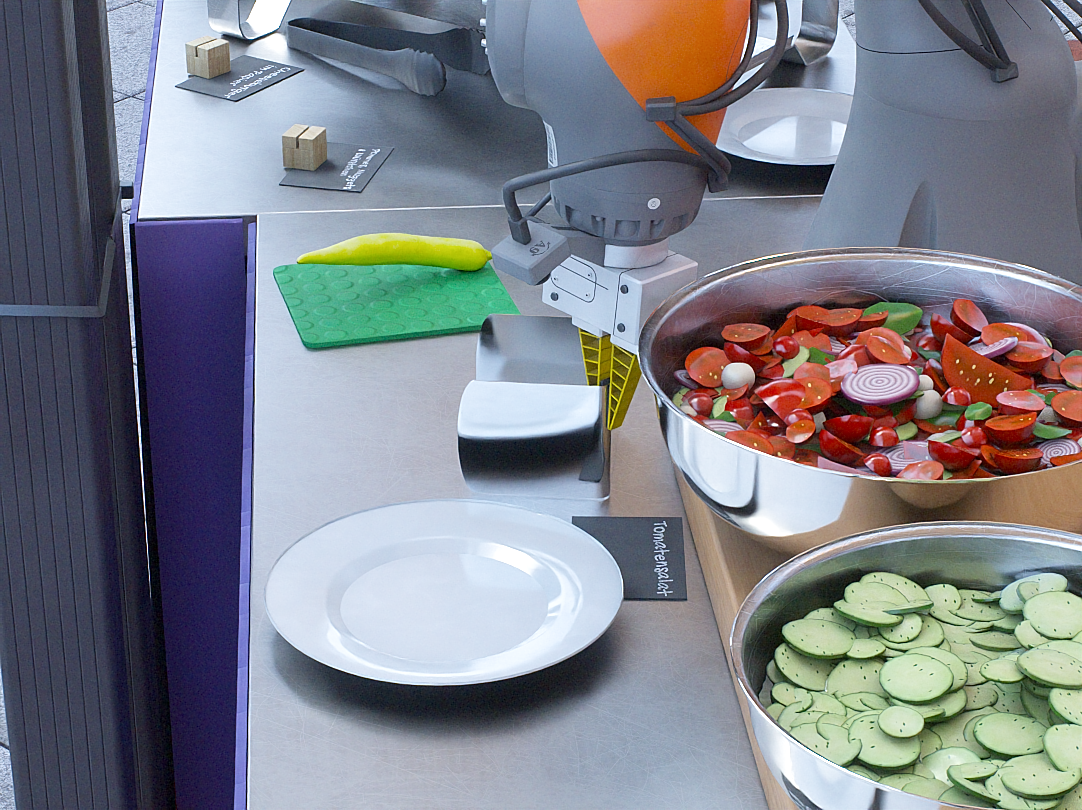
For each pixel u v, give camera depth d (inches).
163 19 106.35
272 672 63.54
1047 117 79.62
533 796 59.04
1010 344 65.88
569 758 60.36
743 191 90.41
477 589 66.51
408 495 71.34
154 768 92.94
